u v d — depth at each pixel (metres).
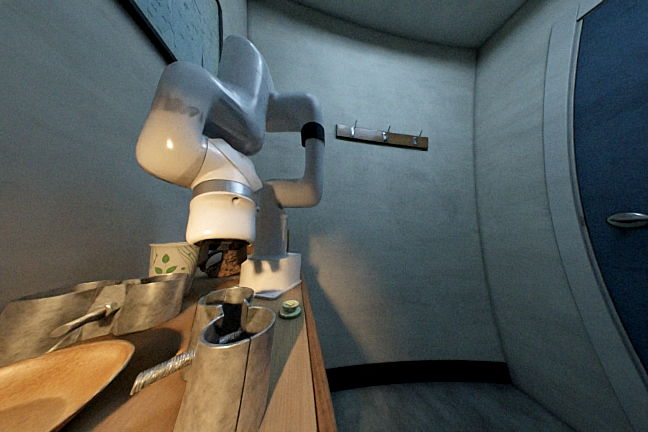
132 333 0.238
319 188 0.381
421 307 1.101
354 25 1.249
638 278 0.841
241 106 0.249
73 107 0.292
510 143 1.162
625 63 0.924
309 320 0.249
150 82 0.404
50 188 0.270
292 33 1.143
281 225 0.388
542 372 1.049
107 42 0.341
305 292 0.360
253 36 1.086
